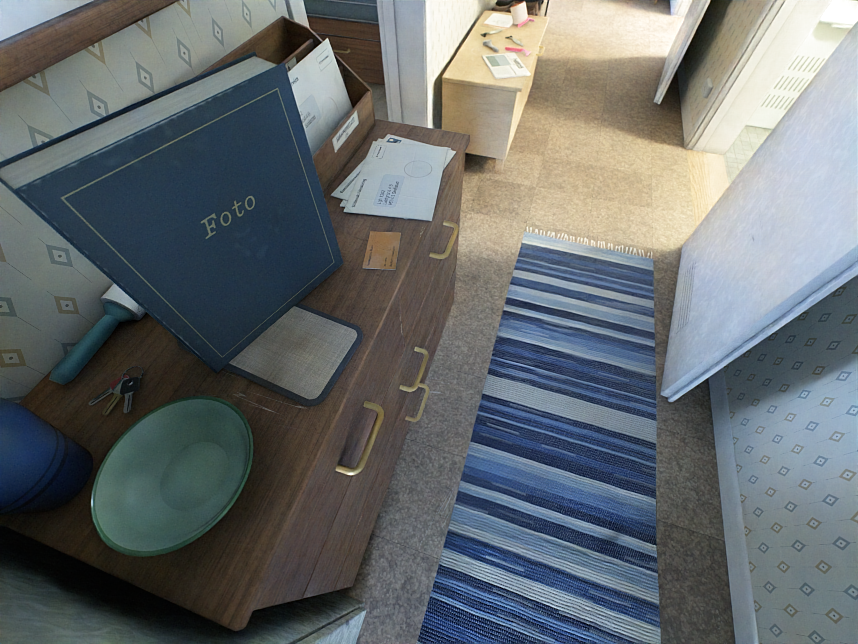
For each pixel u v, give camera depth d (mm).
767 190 1146
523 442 1250
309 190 466
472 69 1776
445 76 1737
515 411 1310
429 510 1142
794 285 847
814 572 821
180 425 437
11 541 467
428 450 1242
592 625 984
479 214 1889
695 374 1177
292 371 493
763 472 1029
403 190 700
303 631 553
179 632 389
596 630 979
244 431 415
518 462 1215
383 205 677
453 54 1971
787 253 920
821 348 950
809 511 869
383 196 691
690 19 2214
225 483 412
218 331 459
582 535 1099
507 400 1333
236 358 504
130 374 497
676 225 1837
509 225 1843
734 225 1278
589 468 1203
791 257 898
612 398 1335
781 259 935
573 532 1103
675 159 2141
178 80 591
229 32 657
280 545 394
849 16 1873
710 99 2009
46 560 448
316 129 698
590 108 2461
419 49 1571
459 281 1646
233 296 451
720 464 1198
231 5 647
